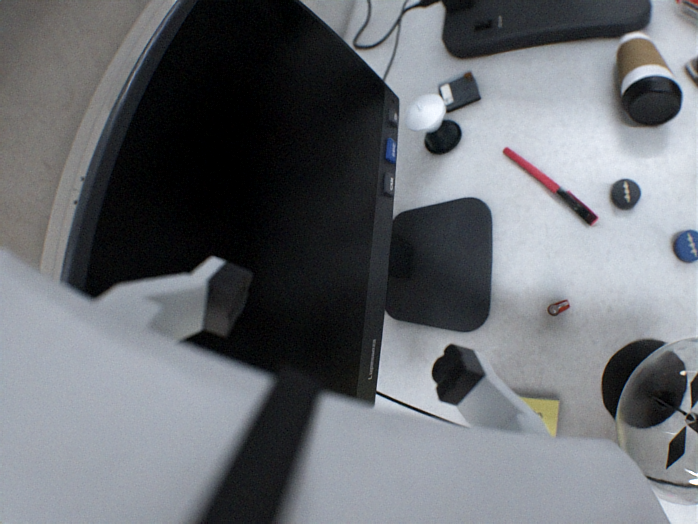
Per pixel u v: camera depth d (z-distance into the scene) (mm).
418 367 330
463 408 91
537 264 259
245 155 125
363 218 197
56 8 173
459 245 311
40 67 191
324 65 166
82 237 74
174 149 99
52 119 227
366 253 199
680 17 131
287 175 146
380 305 214
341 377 178
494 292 286
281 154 142
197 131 106
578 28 214
